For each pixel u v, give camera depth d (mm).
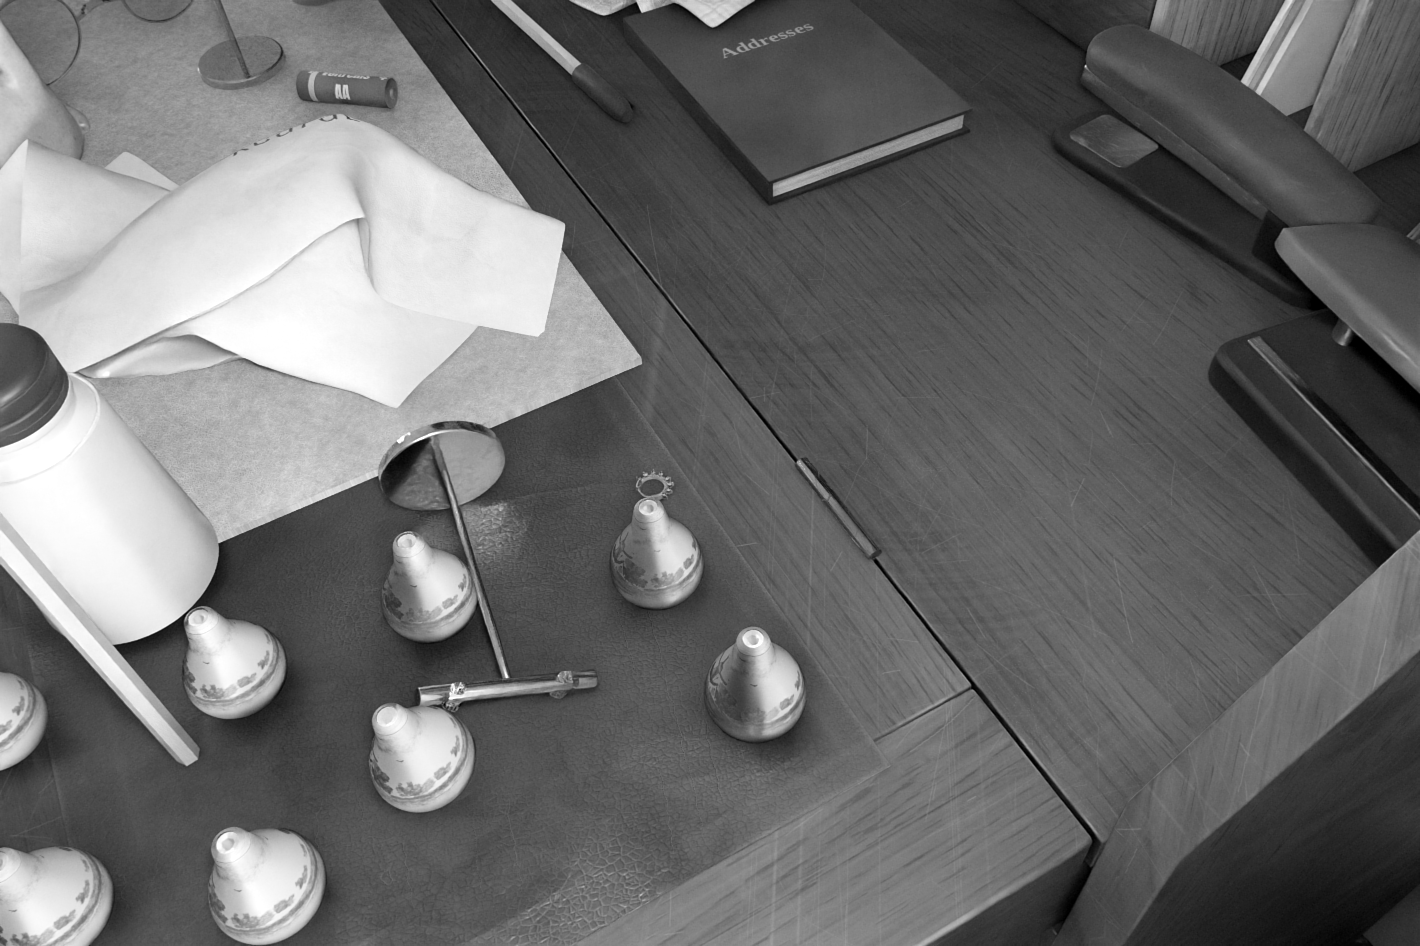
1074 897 402
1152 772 366
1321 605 400
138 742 389
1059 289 503
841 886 349
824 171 551
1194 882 355
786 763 373
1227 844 338
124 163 560
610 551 428
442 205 516
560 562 426
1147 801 326
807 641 401
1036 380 471
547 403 475
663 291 515
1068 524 426
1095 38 520
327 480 451
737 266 522
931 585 413
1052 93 591
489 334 497
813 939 340
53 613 313
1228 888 401
